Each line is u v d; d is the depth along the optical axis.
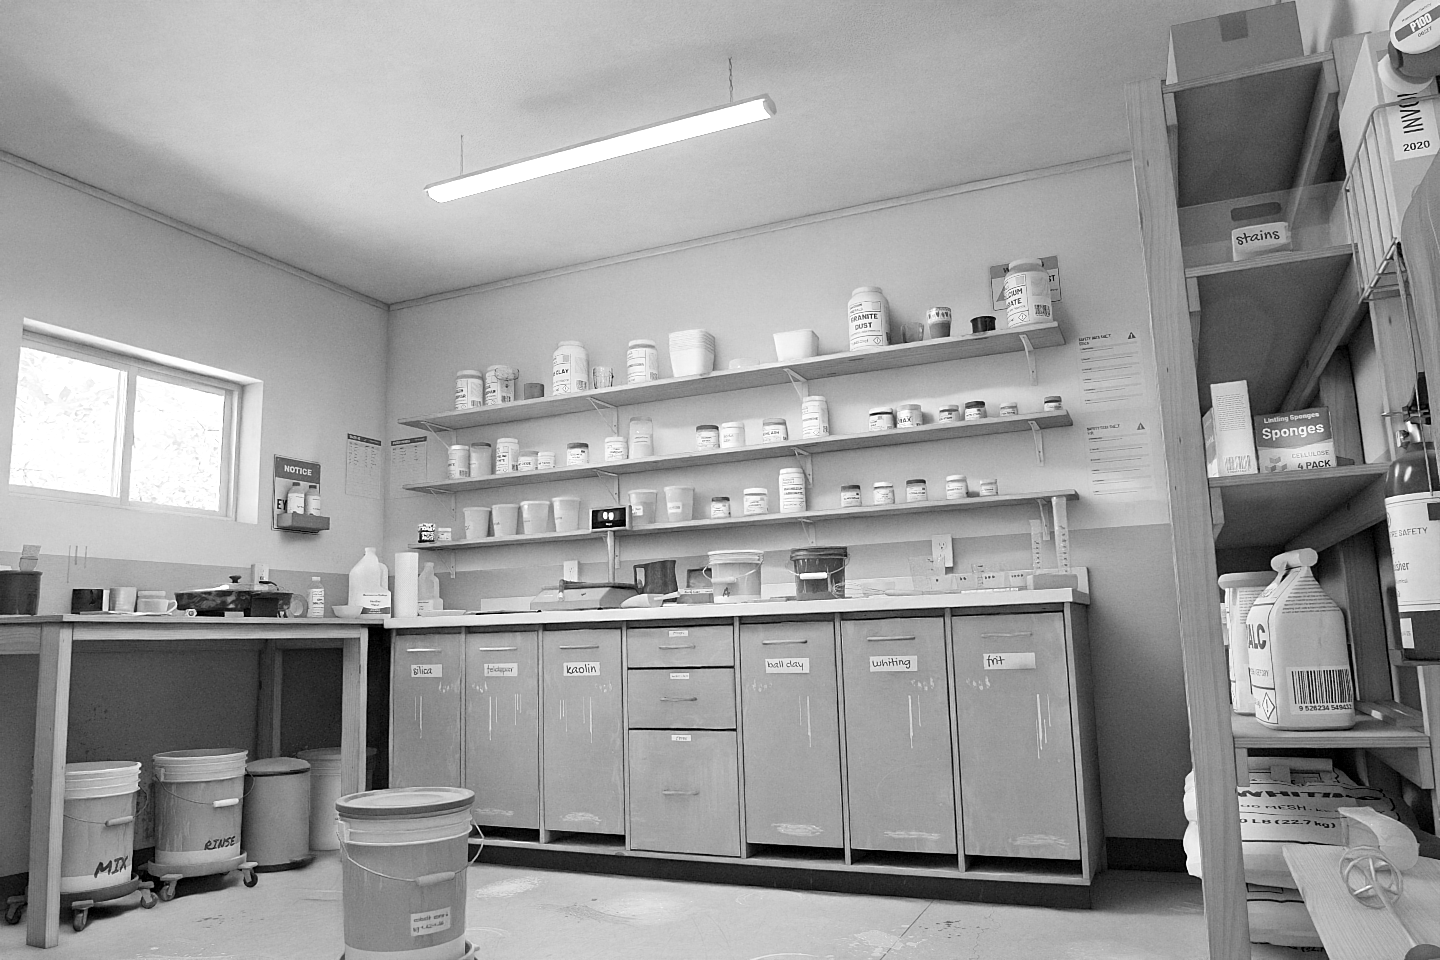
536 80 2.961
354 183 3.582
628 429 4.228
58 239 3.389
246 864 3.307
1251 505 2.008
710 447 3.858
